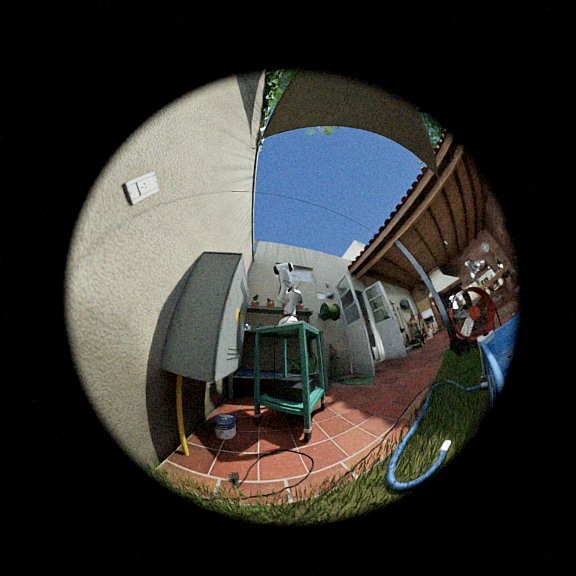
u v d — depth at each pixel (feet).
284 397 1.792
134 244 0.348
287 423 1.574
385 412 1.174
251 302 5.541
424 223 4.146
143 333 0.524
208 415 1.311
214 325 1.162
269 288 6.849
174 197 0.604
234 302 1.712
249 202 3.710
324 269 9.229
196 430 0.738
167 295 0.928
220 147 0.723
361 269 9.236
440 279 7.520
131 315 0.397
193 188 0.822
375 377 3.485
